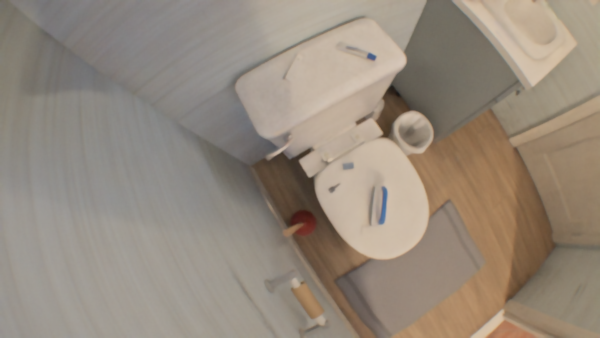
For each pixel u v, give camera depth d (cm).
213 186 63.9
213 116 69.3
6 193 7.2
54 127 16.2
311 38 61.8
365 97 69.6
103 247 18.4
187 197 46.0
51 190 13.7
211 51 46.1
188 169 53.5
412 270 119.2
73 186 17.4
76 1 15.6
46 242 10.7
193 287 30.9
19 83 10.0
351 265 121.3
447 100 92.9
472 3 54.3
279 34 53.7
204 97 58.8
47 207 12.4
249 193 97.5
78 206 17.2
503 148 131.3
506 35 52.1
